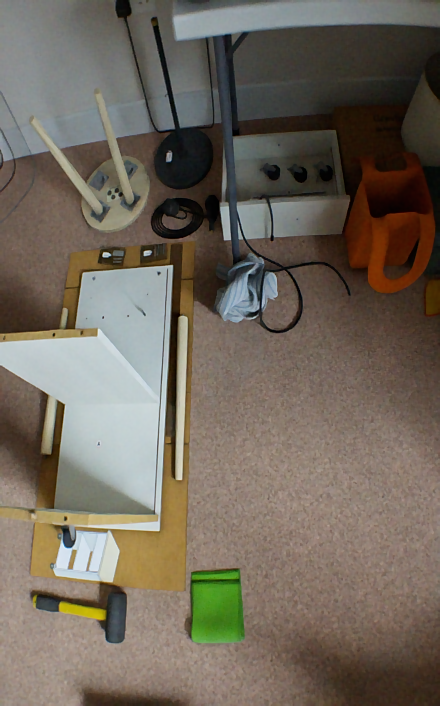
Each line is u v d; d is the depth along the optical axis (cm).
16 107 133.5
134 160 138.6
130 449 105.5
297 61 120.6
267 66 122.7
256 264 109.8
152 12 107.3
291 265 118.5
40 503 105.8
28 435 113.4
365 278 113.7
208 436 105.7
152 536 99.1
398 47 112.8
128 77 126.2
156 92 131.7
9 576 100.9
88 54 118.1
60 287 128.4
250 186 128.2
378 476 96.3
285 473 99.9
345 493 96.3
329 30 110.7
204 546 97.2
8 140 144.8
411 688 79.9
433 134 101.3
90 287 123.9
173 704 86.4
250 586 92.7
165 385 109.8
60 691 90.0
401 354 105.1
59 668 91.9
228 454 103.5
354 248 108.2
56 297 127.4
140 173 136.1
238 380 109.5
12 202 145.1
